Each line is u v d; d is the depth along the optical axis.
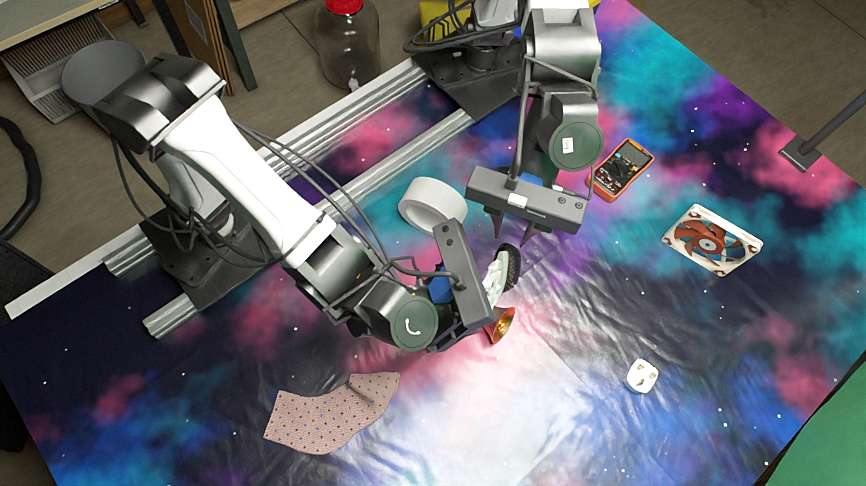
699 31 2.395
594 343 0.915
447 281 0.615
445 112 1.095
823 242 1.013
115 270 0.905
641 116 1.113
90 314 0.897
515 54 1.105
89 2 1.359
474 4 0.949
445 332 0.668
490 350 0.903
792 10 2.476
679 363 0.907
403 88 1.083
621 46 1.189
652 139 1.091
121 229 1.890
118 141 0.611
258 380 0.866
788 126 2.202
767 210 1.036
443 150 1.058
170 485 0.799
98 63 1.897
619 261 0.979
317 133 1.032
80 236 1.873
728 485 0.833
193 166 0.547
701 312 0.946
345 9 1.860
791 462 0.821
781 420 0.876
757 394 0.892
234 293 0.923
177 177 0.665
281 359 0.882
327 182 1.018
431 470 0.824
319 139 1.021
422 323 0.573
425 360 0.891
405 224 0.990
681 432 0.862
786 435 0.867
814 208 1.042
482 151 1.061
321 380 0.871
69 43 2.186
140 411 0.839
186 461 0.813
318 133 1.032
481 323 0.591
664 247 0.994
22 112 2.069
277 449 0.826
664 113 1.119
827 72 2.332
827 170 1.080
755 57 2.347
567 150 0.560
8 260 1.467
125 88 0.545
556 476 0.828
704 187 1.050
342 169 1.031
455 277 0.570
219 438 0.829
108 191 1.948
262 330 0.899
